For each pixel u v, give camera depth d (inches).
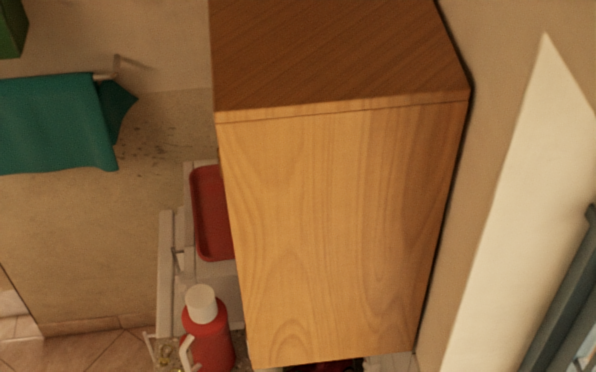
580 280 35.06
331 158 33.26
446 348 41.64
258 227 36.67
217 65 32.28
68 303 109.39
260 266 39.45
